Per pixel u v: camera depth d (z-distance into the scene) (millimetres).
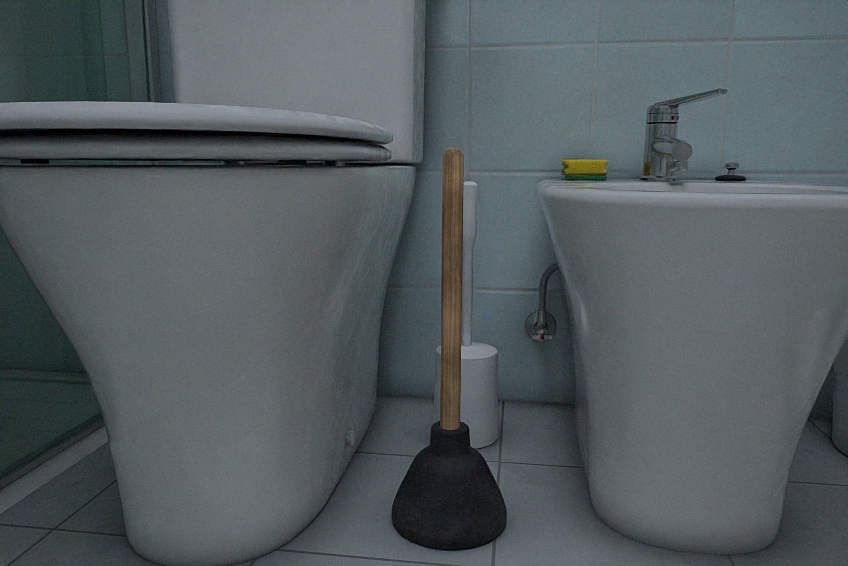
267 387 641
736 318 577
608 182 856
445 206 697
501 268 1111
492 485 743
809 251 529
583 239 627
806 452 951
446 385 731
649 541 715
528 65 1046
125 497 678
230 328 581
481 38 1049
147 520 666
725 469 667
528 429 1030
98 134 482
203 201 509
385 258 903
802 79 992
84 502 804
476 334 1138
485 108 1068
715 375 615
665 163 942
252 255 552
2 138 495
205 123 475
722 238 534
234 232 532
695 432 654
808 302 562
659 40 1012
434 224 1114
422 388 1170
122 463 661
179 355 582
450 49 1059
